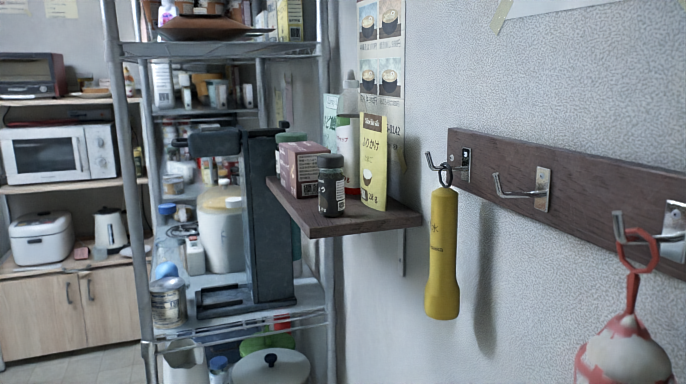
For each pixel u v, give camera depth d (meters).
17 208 2.827
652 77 0.367
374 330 0.993
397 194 0.824
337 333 1.264
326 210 0.726
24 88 2.395
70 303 2.549
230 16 1.996
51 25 2.691
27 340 2.556
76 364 2.596
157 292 1.094
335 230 0.700
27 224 2.533
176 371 1.167
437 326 0.728
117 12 2.767
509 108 0.525
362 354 1.081
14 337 2.536
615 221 0.325
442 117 0.660
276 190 0.912
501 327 0.575
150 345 1.069
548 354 0.502
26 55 2.332
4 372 2.551
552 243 0.481
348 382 1.206
